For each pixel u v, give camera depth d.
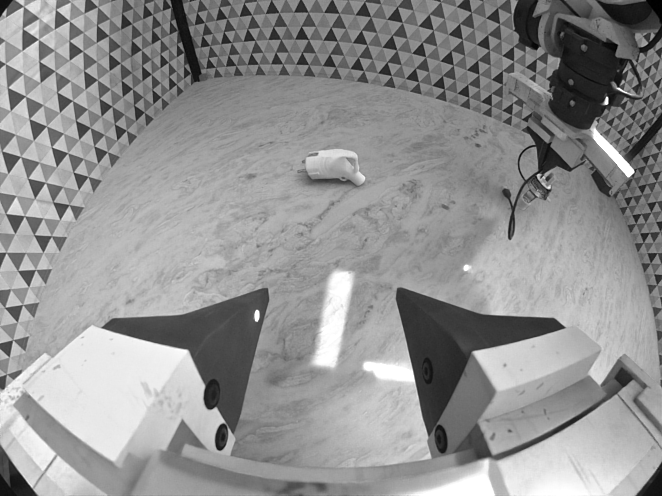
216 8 0.312
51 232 0.213
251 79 0.464
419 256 0.257
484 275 0.248
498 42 0.283
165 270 0.236
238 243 0.256
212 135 0.352
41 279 0.196
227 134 0.352
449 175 0.323
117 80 0.260
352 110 0.393
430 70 0.394
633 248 0.289
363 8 0.306
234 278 0.237
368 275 0.244
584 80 0.091
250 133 0.352
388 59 0.398
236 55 0.427
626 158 0.306
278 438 0.165
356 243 0.262
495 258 0.259
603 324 0.207
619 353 0.179
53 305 0.193
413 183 0.310
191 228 0.263
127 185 0.299
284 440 0.165
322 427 0.173
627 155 0.298
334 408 0.182
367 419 0.177
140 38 0.257
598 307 0.222
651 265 0.232
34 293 0.180
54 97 0.151
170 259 0.243
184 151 0.333
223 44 0.398
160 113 0.406
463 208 0.294
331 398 0.186
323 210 0.281
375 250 0.258
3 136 0.089
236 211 0.277
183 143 0.344
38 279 0.190
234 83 0.456
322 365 0.201
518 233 0.280
